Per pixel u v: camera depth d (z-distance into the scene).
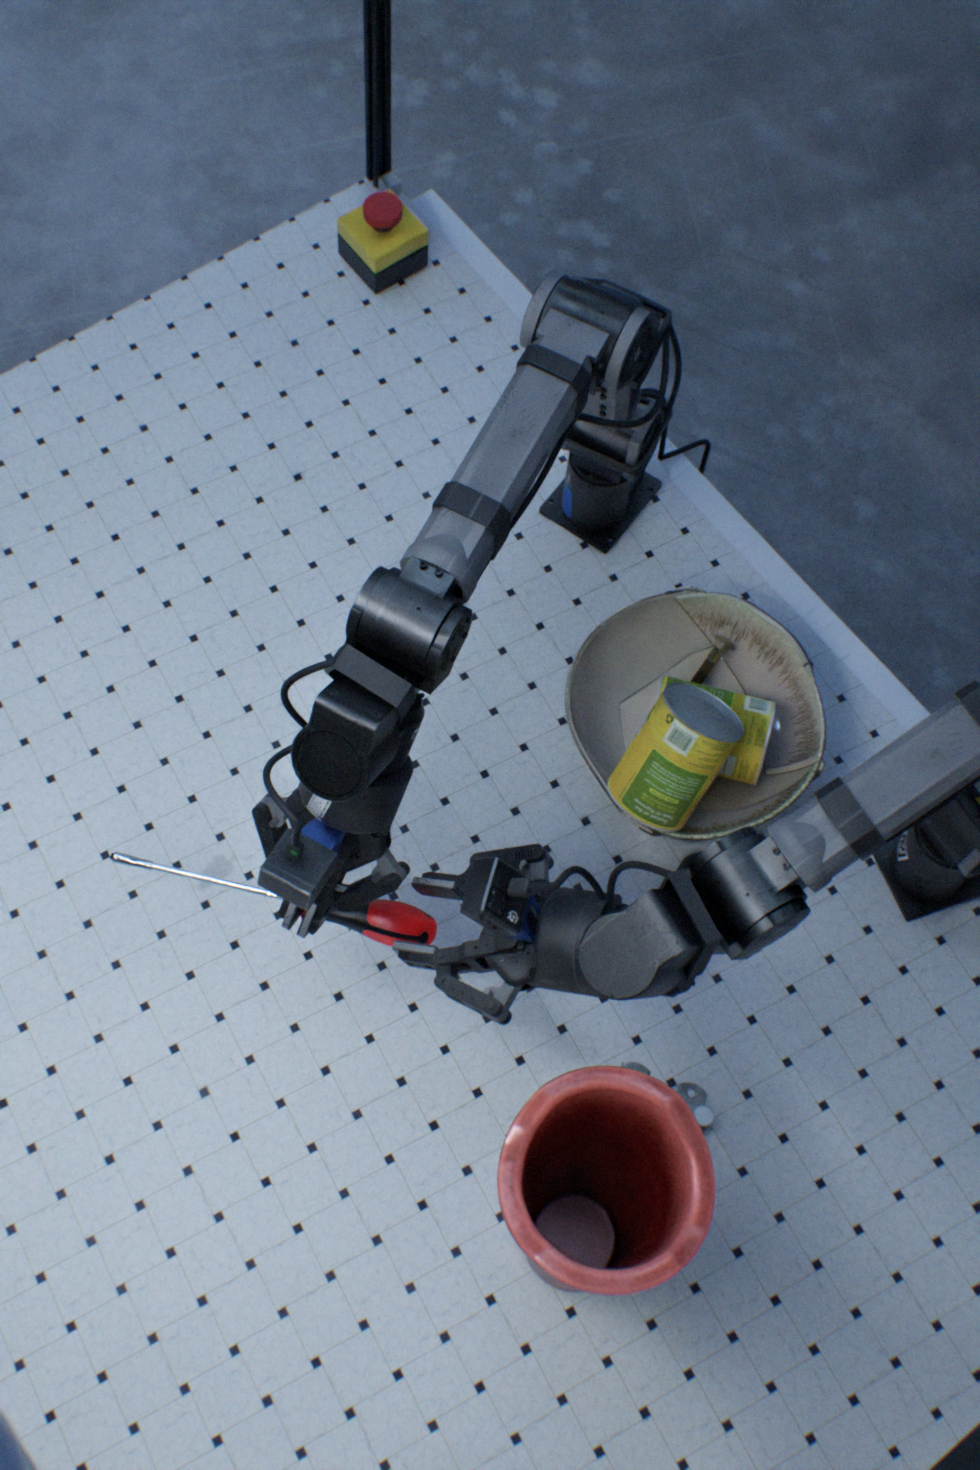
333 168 2.791
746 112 2.880
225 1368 1.319
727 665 1.582
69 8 2.920
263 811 1.288
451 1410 1.313
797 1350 1.342
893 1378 1.336
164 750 1.542
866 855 1.173
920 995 1.471
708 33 2.955
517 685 1.585
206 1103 1.406
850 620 2.461
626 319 1.251
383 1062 1.427
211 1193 1.375
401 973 1.461
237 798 1.525
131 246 2.705
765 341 2.673
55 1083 1.409
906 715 1.591
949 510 2.550
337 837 1.243
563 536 1.658
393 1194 1.380
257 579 1.623
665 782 1.423
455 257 1.802
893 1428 1.320
